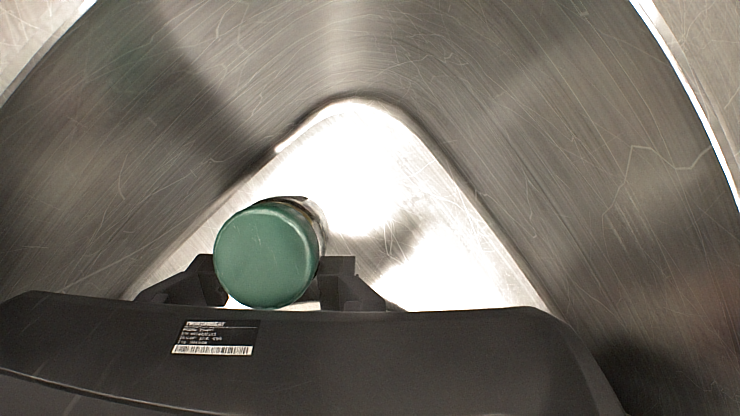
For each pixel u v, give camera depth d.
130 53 0.071
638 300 0.146
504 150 0.165
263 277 0.119
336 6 0.120
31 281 0.104
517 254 0.236
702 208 0.085
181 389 0.070
